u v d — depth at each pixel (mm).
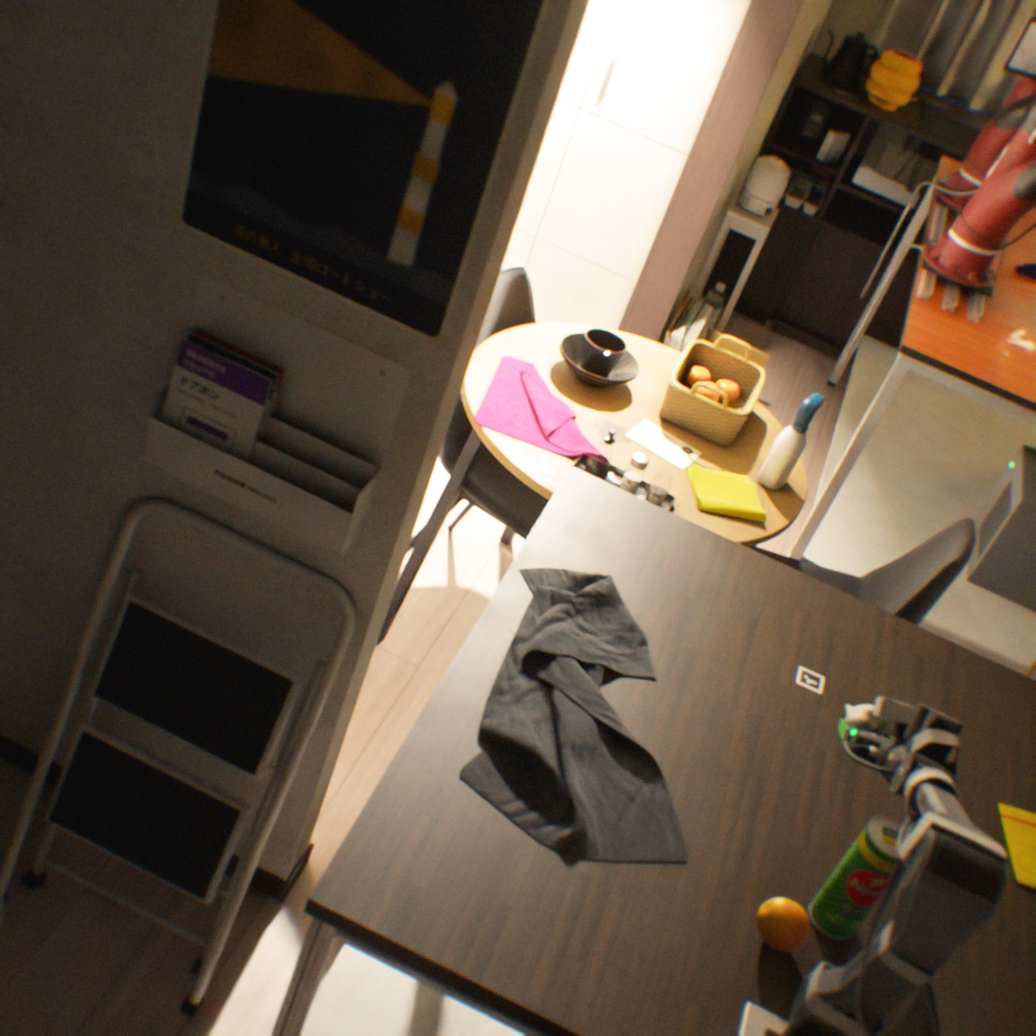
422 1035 2223
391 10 1647
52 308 2060
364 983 2265
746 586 2360
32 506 2292
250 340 1965
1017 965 1859
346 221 1815
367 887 1639
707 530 2459
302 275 1881
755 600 2336
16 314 2089
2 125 1920
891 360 4811
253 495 2005
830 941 1792
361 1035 2191
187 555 2231
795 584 2409
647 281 4126
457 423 3111
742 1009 1665
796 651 2258
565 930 1677
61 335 2081
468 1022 2267
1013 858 2021
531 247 4229
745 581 2370
